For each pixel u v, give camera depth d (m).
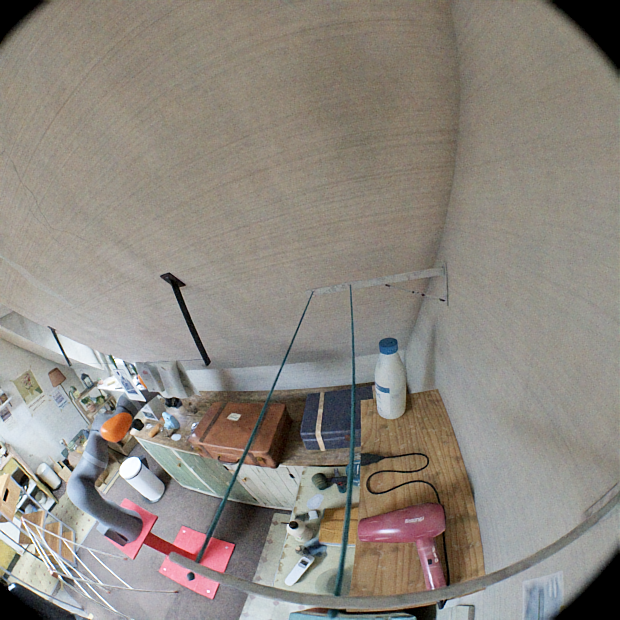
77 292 0.607
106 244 0.431
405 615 0.197
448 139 0.248
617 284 0.054
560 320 0.135
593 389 0.079
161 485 1.610
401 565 0.223
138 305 0.717
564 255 0.117
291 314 0.809
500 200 0.204
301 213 0.413
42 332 1.416
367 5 0.087
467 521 0.251
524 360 0.206
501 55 0.062
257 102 0.222
